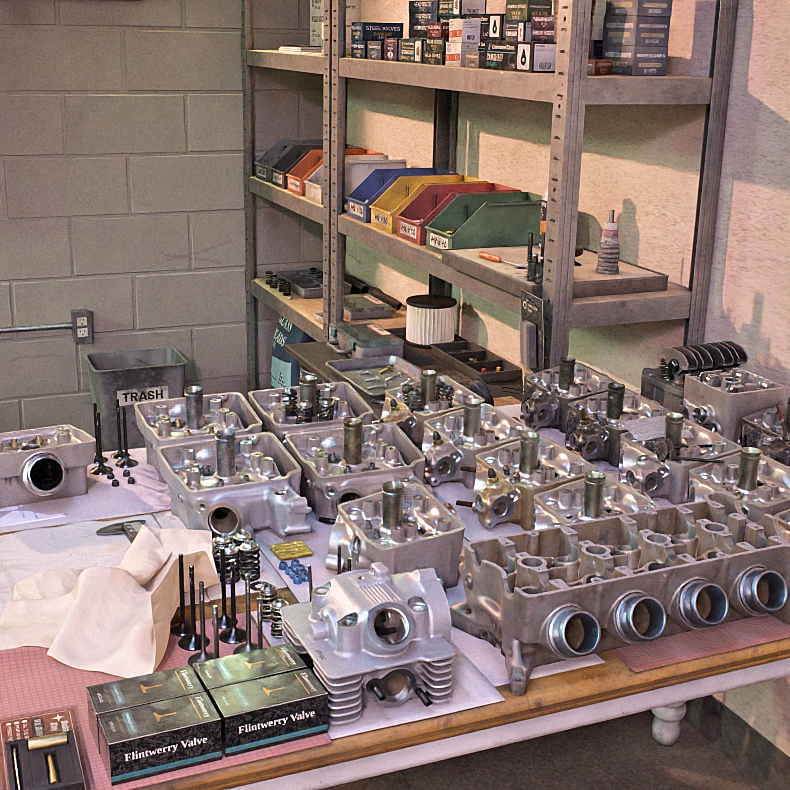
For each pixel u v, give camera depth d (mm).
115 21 3761
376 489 1652
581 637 1272
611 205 2639
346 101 4082
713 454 1800
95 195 3895
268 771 1131
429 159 3503
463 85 2465
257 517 1612
